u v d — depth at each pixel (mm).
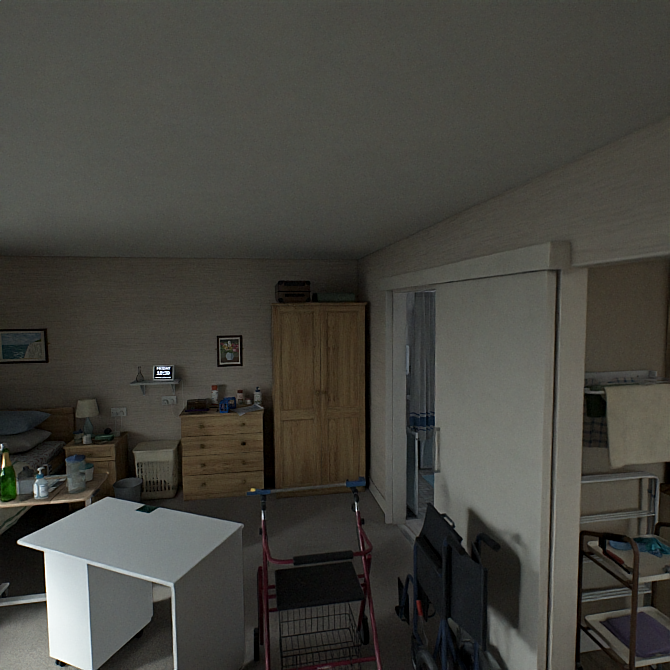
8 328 4257
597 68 957
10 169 1613
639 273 2278
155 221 2607
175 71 954
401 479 3740
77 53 883
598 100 1107
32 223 2635
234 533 2182
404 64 934
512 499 1891
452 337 2433
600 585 2367
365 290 4527
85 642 2177
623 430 1899
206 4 744
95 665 2191
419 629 2538
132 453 4541
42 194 1969
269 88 1032
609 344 2275
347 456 4351
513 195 1929
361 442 4359
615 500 2347
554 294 1649
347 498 4276
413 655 2231
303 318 4180
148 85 1013
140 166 1592
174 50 876
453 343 2423
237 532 2216
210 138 1334
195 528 2217
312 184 1846
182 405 4597
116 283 4403
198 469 4221
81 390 4412
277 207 2267
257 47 868
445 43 860
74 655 2214
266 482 4683
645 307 2299
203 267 4541
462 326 2313
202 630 1965
